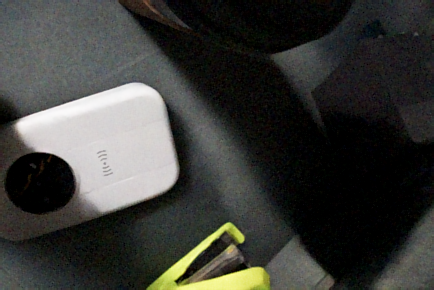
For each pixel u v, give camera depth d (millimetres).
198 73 171
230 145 186
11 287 182
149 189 165
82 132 152
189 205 190
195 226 195
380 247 151
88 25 156
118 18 158
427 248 135
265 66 178
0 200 152
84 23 155
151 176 164
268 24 54
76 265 186
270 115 187
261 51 69
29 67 155
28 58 154
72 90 161
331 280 165
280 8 53
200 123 178
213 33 64
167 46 165
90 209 162
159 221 189
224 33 63
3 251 175
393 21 197
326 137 202
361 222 175
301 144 198
